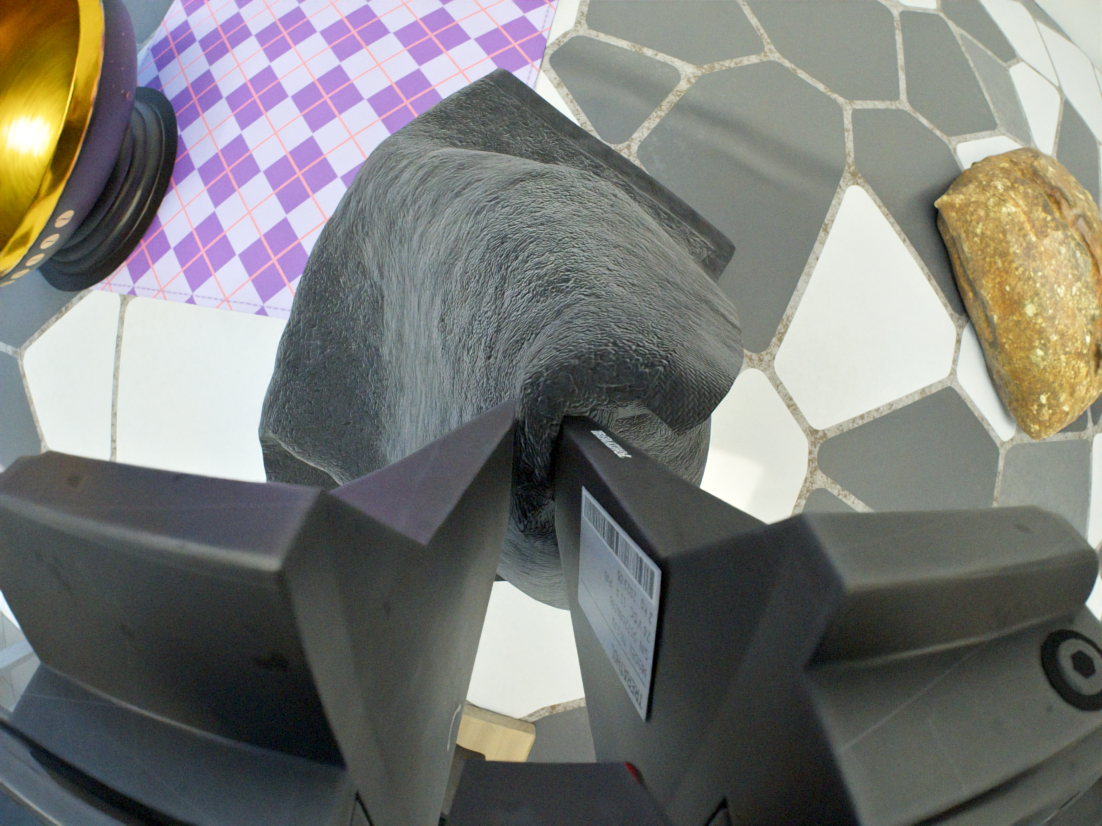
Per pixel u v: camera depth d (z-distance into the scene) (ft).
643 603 0.168
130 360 0.792
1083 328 0.643
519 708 0.844
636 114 0.844
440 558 0.171
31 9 0.403
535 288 0.382
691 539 0.169
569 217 0.440
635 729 0.172
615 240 0.424
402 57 0.804
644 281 0.387
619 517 0.197
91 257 0.737
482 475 0.223
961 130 0.891
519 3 0.815
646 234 0.470
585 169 0.816
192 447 0.804
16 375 0.767
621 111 0.842
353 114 0.800
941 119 0.886
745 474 0.862
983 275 0.759
